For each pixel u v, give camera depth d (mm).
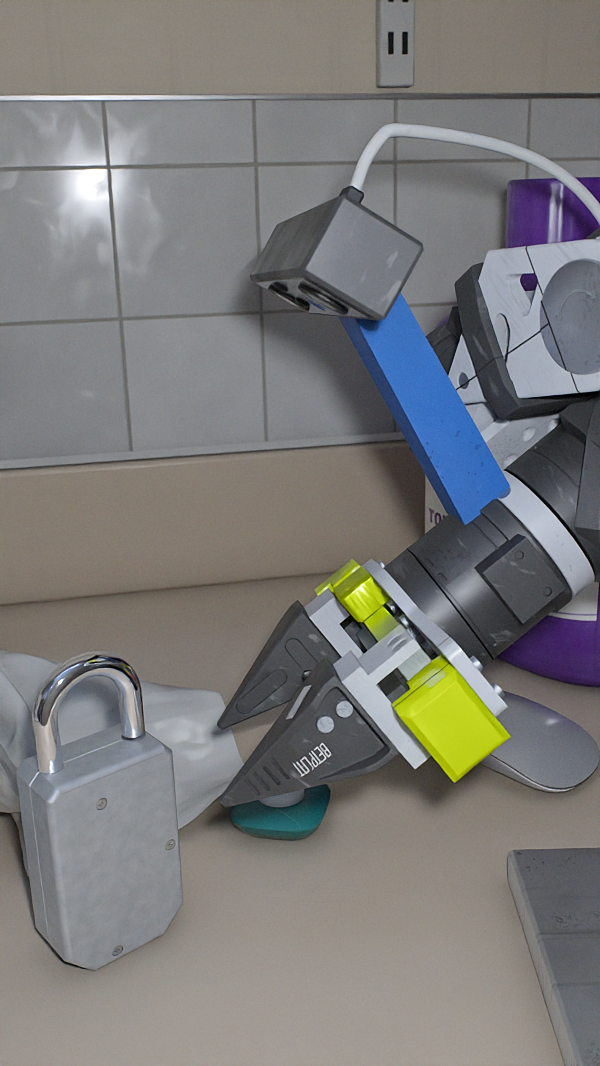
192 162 686
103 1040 352
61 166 669
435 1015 359
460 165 725
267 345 734
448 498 377
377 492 775
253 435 752
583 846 451
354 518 777
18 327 694
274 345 735
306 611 443
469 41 710
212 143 685
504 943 393
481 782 502
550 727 516
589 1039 327
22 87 659
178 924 408
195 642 670
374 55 699
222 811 483
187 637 678
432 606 368
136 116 670
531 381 351
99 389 718
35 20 649
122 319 707
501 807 481
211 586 767
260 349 734
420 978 377
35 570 736
